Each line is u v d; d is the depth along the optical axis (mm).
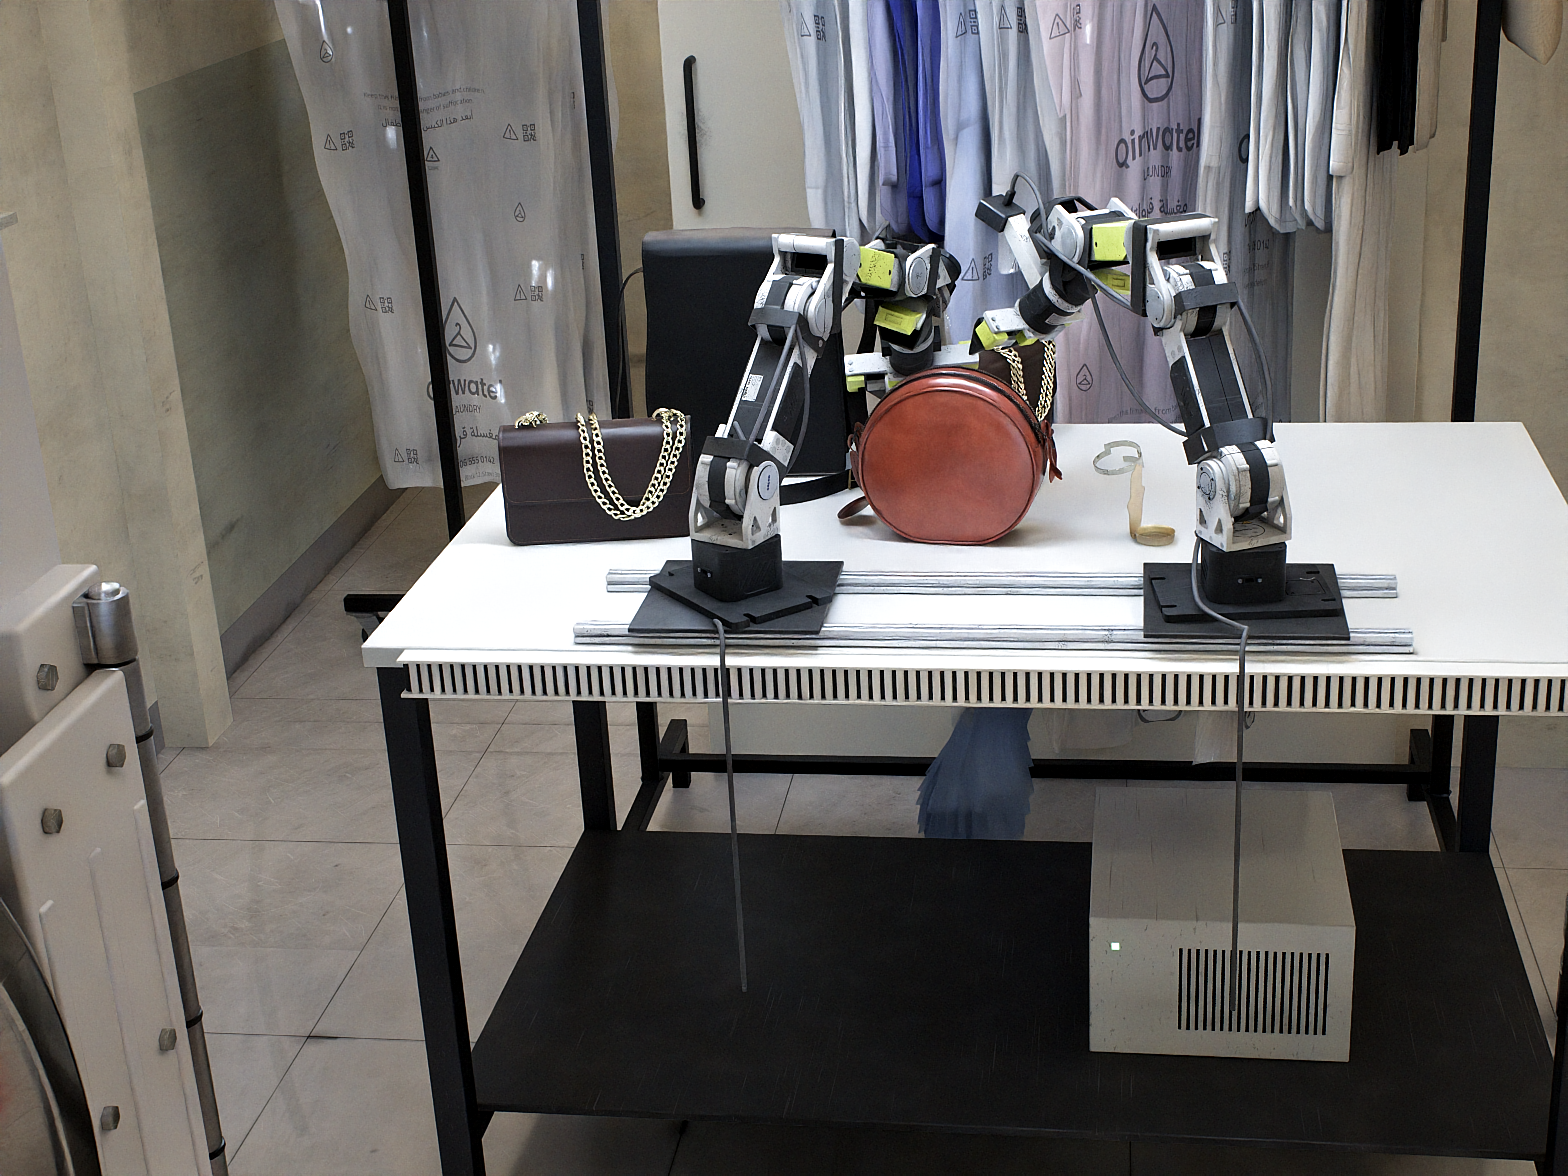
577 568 2534
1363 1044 2628
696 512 2324
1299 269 3462
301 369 4869
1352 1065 2588
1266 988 2573
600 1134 2926
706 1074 2638
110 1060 1075
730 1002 2787
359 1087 3060
